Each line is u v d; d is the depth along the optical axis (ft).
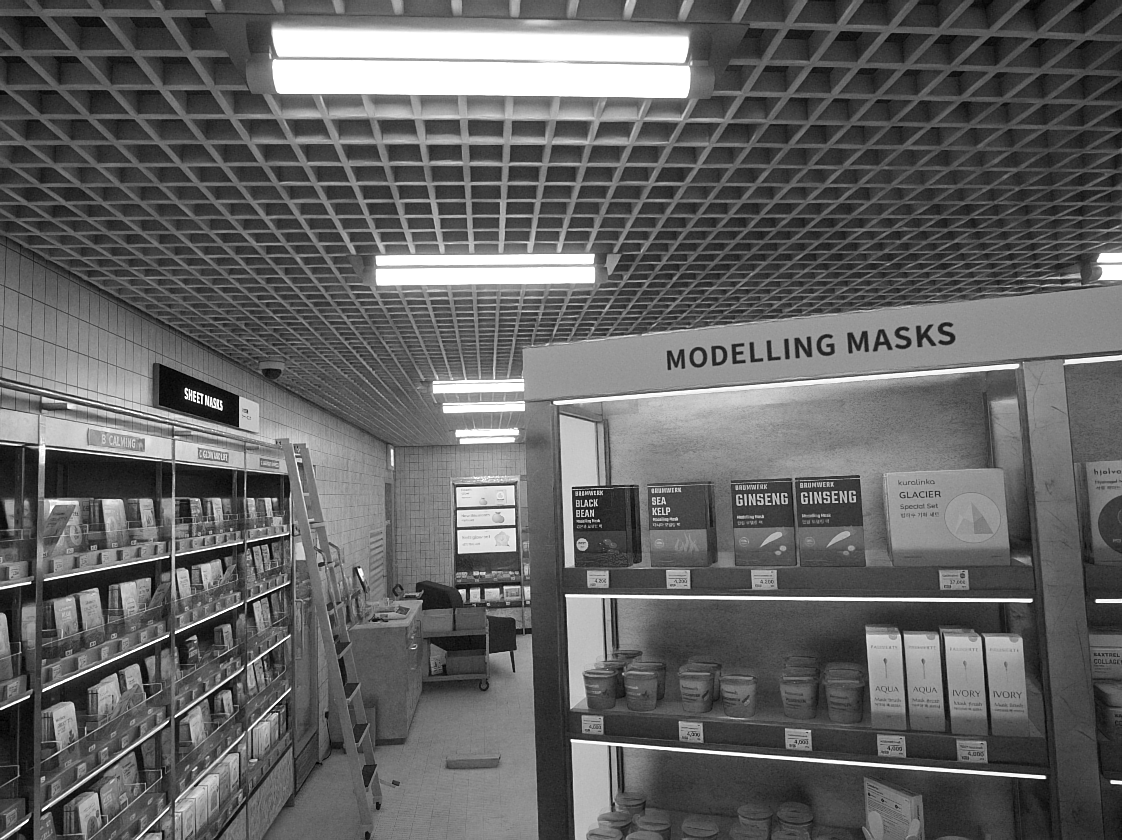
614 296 8.962
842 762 4.444
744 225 6.768
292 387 15.290
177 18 3.620
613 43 3.857
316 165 5.166
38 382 6.815
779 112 4.776
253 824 12.511
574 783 5.404
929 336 4.426
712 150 5.409
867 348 4.542
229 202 5.737
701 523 4.916
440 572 32.630
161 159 5.044
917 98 4.536
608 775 6.121
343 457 21.497
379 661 18.768
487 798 15.130
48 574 6.894
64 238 6.533
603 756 6.043
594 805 5.769
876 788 4.969
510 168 5.599
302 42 3.745
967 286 9.052
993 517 4.330
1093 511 4.161
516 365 13.760
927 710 4.401
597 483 6.326
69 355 7.347
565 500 5.607
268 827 13.331
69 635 7.469
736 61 4.082
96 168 5.322
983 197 6.293
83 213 5.850
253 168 5.424
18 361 6.523
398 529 32.632
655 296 9.024
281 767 14.288
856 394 6.836
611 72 3.944
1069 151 5.339
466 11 3.613
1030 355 4.235
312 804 15.098
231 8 3.510
